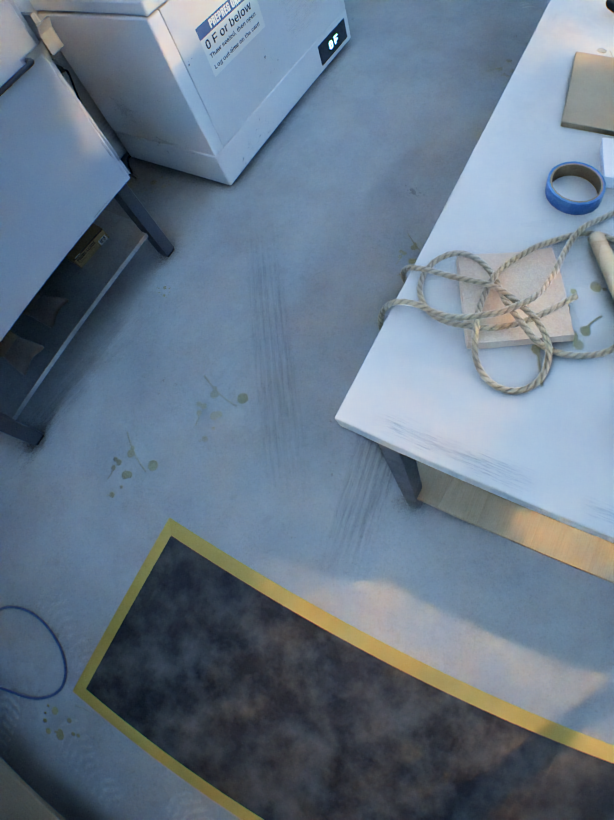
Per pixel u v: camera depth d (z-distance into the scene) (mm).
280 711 1156
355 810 1017
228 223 2000
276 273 1847
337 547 1361
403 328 691
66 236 1393
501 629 1206
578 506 550
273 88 2082
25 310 1705
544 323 650
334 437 1520
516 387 630
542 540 1129
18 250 1261
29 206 1250
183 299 1844
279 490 1459
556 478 569
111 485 1522
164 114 1812
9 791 923
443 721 1106
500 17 2491
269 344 1705
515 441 597
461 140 2066
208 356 1712
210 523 1432
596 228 731
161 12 1434
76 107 1275
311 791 1049
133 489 1508
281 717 1148
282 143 2194
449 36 2449
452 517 1364
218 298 1826
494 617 1223
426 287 718
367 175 2031
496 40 2390
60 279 1770
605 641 1153
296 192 2035
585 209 736
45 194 1283
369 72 2372
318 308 1751
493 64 2296
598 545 1105
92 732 1156
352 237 1885
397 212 1917
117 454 1573
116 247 1807
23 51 1078
